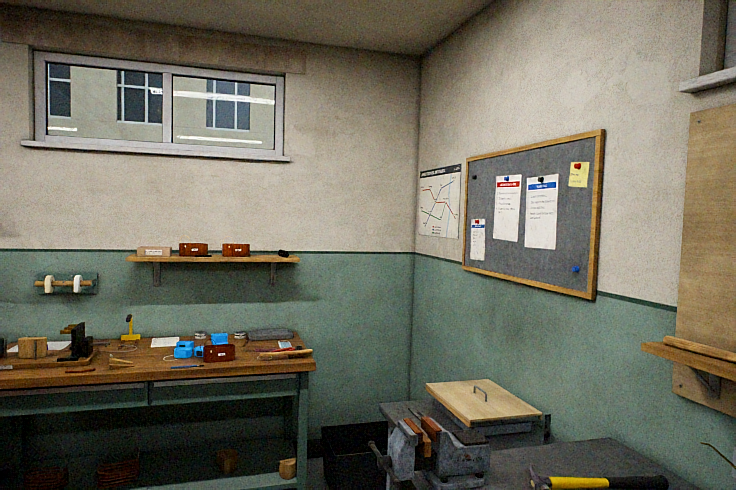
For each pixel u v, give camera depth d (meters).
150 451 3.005
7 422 2.833
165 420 3.072
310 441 3.341
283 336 3.055
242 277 3.145
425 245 3.274
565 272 1.926
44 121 2.862
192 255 2.901
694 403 1.412
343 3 2.561
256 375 2.539
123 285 2.955
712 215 1.342
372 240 3.369
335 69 3.222
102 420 2.972
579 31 1.883
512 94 2.313
